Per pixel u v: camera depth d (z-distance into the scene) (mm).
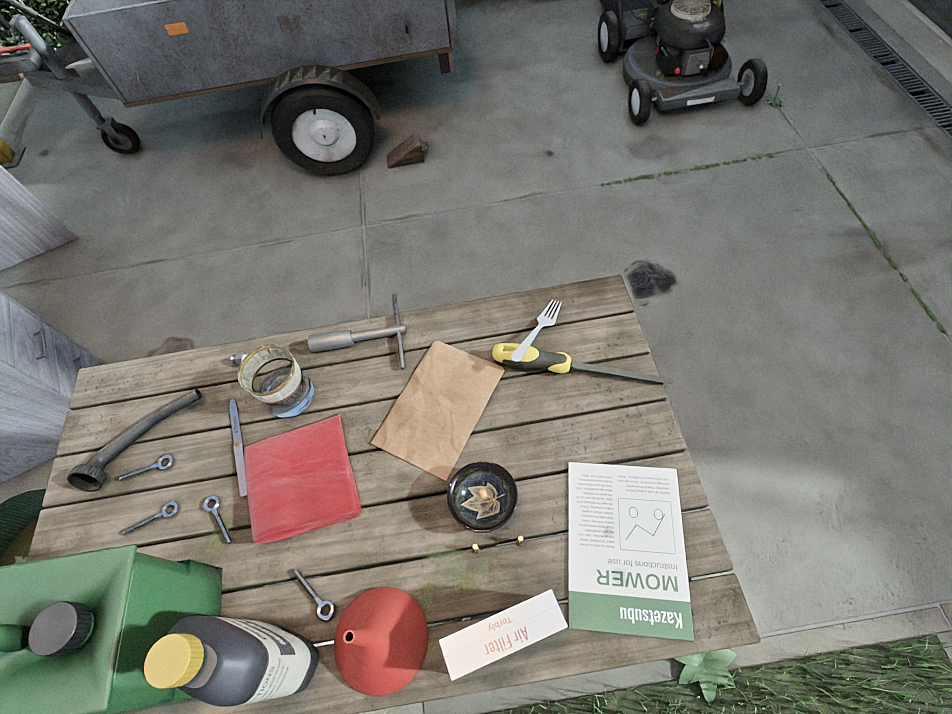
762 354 1628
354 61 1924
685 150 2118
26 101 2728
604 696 1216
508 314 874
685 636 616
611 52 2361
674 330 1699
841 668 1198
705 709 1188
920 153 1998
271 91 1884
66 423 841
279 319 1861
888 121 2101
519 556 680
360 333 856
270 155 2330
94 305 1971
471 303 892
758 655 1233
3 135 2589
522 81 2445
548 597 563
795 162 2031
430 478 743
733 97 2149
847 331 1643
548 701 1196
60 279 2058
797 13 2530
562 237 1940
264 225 2109
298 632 658
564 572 666
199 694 468
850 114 2140
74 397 865
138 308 1944
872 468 1426
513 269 1884
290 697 623
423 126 2340
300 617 666
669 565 656
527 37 2626
